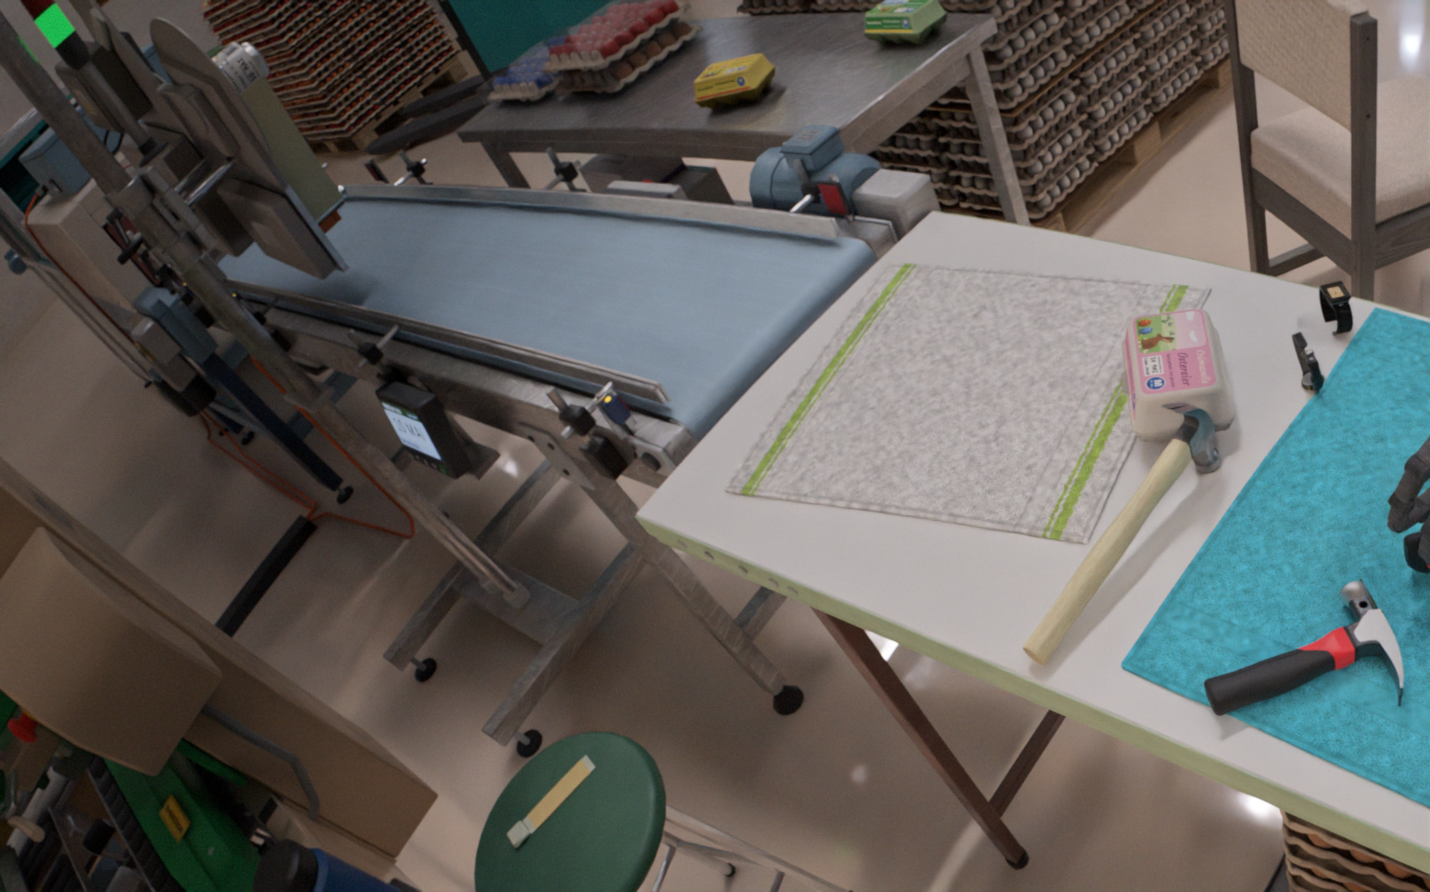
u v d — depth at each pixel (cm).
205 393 189.8
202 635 94.8
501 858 116.0
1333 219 181.2
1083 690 84.3
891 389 103.3
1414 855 77.7
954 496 95.0
